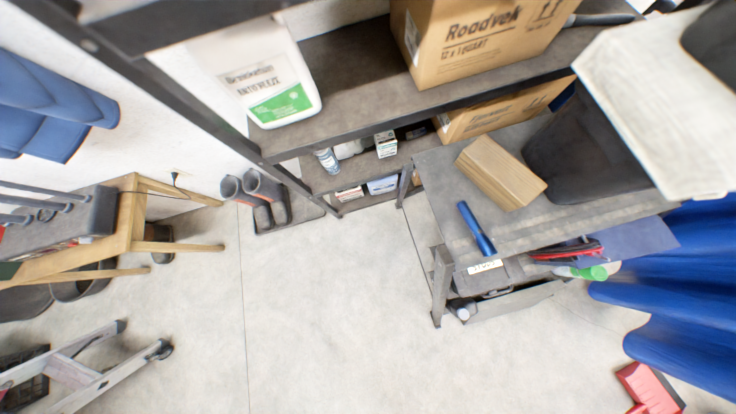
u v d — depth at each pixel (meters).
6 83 0.421
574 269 0.812
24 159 0.761
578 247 0.528
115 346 1.282
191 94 0.338
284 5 0.242
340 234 1.341
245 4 0.232
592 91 0.342
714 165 0.239
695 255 0.642
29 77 0.454
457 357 1.077
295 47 0.383
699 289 0.699
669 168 0.275
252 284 1.306
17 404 1.137
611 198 0.542
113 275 1.218
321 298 1.237
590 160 0.412
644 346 0.878
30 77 0.456
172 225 1.496
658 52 0.286
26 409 1.228
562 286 0.839
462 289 0.654
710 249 0.594
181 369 1.203
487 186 0.549
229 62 0.351
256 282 1.307
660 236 0.556
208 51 0.332
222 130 0.394
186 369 1.200
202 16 0.231
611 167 0.379
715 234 0.582
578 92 0.374
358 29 0.612
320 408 1.075
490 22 0.392
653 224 0.566
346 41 0.602
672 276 0.831
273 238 1.382
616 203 0.538
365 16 0.625
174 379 1.191
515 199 0.490
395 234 1.303
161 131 0.812
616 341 1.024
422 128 0.844
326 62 0.585
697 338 0.798
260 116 0.478
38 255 0.852
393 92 0.527
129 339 1.286
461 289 0.654
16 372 0.930
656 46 0.290
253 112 0.463
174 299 1.331
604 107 0.331
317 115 0.531
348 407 1.063
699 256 0.640
